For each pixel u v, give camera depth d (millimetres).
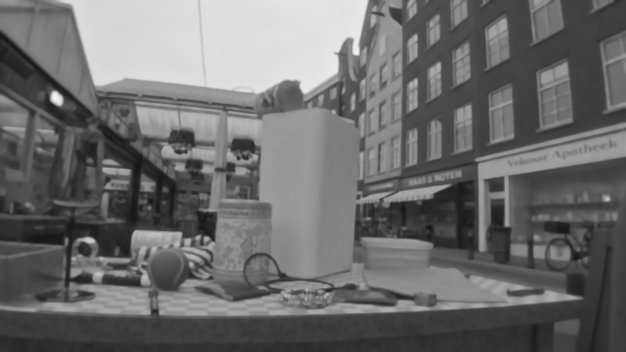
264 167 792
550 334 585
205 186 15286
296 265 720
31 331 366
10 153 6343
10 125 6957
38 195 2830
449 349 542
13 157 6261
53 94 3683
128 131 6845
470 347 552
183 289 559
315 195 730
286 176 760
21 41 2945
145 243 771
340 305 505
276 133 788
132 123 6880
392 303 507
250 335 431
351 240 874
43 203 2938
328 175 763
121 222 4582
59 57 3764
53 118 3867
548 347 581
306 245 718
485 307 522
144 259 687
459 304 534
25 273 424
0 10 2537
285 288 614
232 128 8471
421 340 531
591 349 813
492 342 563
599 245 879
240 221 624
